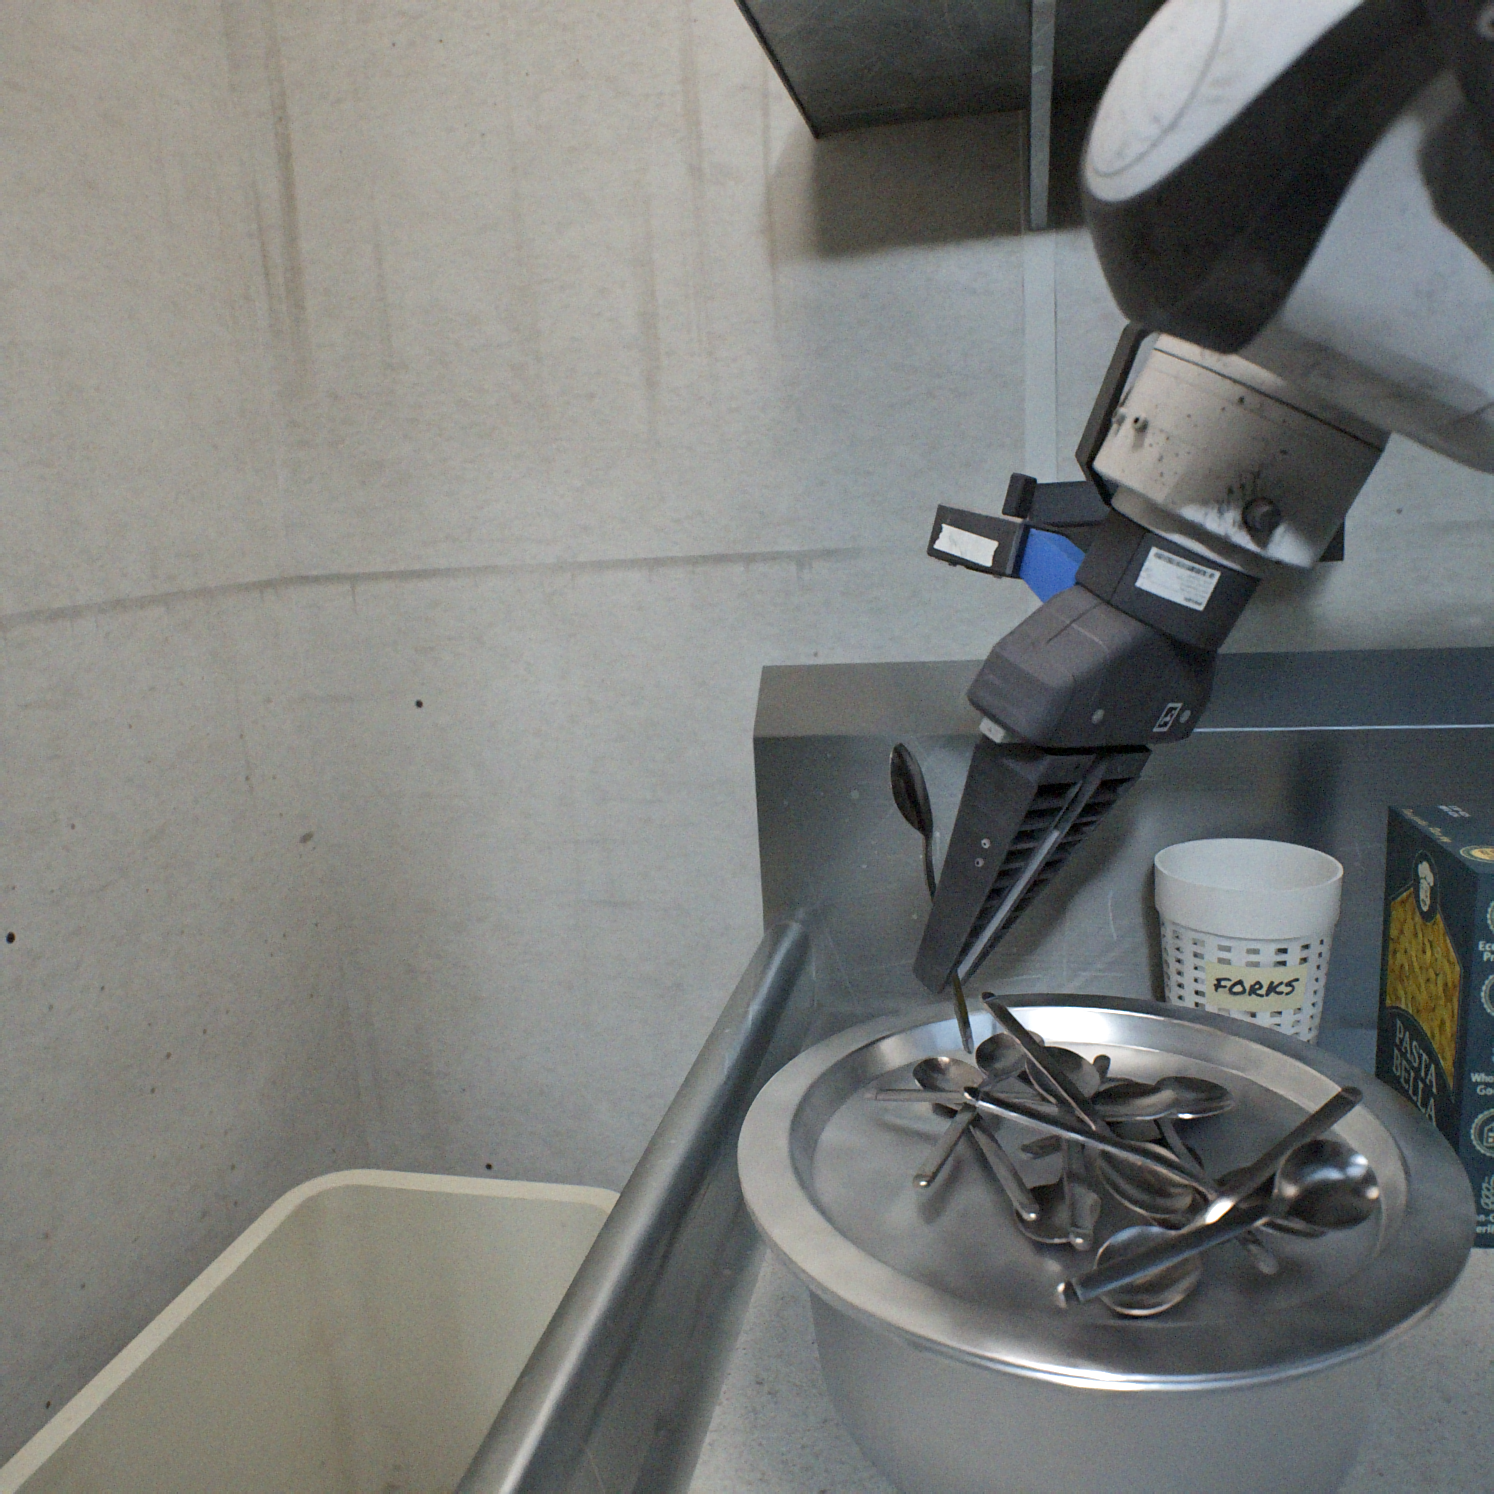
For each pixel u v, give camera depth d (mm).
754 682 913
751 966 815
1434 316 284
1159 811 820
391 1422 921
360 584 966
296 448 952
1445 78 236
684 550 903
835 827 872
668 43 828
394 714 984
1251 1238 410
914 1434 420
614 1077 1012
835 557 880
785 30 631
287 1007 966
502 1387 893
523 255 881
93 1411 666
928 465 852
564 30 841
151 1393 711
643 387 883
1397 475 789
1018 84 738
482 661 957
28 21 710
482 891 1001
